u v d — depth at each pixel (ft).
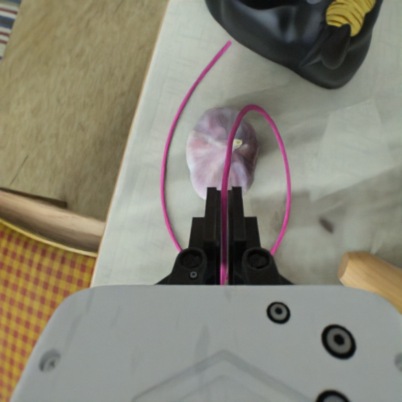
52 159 3.589
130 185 0.836
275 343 0.214
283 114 0.807
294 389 0.186
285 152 0.748
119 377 0.199
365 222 0.755
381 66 0.789
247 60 0.834
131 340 0.223
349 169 0.773
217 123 0.690
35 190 3.577
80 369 0.206
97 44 3.675
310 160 0.787
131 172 0.840
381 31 0.798
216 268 0.405
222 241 0.505
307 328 0.223
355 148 0.776
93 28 3.707
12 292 1.752
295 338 0.217
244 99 0.824
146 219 0.822
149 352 0.214
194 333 0.225
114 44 3.646
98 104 3.587
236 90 0.829
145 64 3.568
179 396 0.187
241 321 0.232
